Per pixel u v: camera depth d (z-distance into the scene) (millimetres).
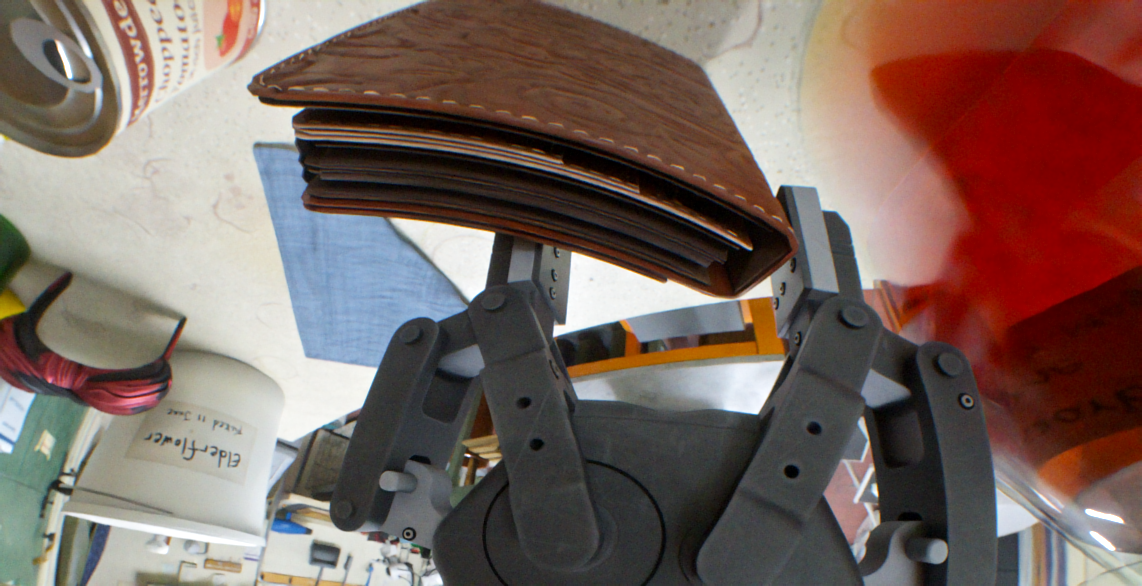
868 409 51
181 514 330
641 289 194
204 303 230
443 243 175
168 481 315
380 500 81
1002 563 823
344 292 231
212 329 277
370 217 144
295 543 2589
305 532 2492
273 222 142
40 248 104
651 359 434
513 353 60
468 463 1769
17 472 482
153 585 1786
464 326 67
